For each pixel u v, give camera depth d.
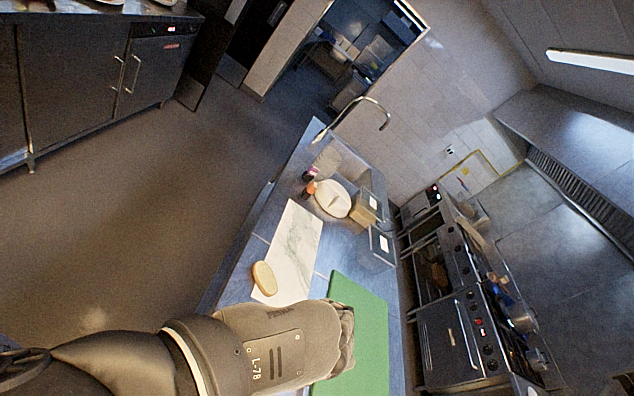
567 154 1.685
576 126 1.730
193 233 1.552
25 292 0.816
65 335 0.832
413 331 2.406
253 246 0.731
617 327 1.473
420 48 2.597
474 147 3.187
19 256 0.863
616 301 1.562
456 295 2.097
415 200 3.554
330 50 6.218
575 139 1.685
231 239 1.728
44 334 0.788
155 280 1.220
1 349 0.071
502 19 2.134
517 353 1.580
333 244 0.988
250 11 2.519
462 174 3.458
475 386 1.599
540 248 2.330
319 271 0.846
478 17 2.296
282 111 3.573
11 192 0.959
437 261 3.280
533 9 1.621
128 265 1.168
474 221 3.191
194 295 1.316
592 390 1.389
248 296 0.619
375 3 5.845
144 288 1.158
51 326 0.817
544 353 1.618
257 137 2.735
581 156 1.576
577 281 1.872
